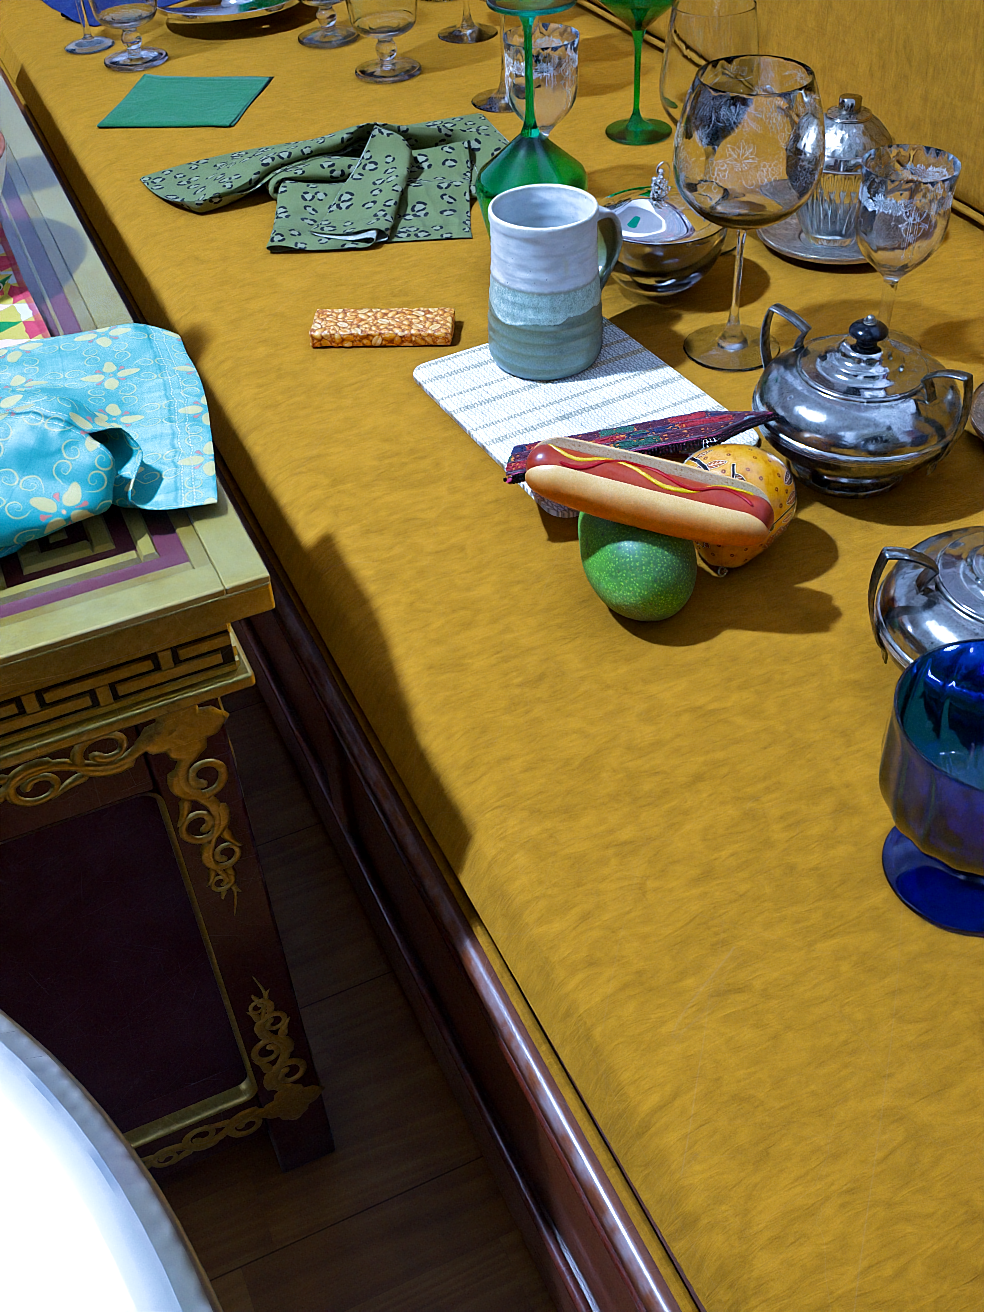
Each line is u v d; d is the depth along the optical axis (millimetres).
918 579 708
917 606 700
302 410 1016
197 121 1470
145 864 1110
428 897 769
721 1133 567
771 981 620
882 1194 543
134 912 1073
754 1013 608
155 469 670
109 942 1052
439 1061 1016
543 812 705
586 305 988
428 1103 1063
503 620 820
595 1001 623
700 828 690
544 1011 647
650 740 738
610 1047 608
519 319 986
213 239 1252
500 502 911
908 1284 516
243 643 1350
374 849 1044
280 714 1250
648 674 777
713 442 823
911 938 633
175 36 1718
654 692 766
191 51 1668
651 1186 575
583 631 808
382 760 830
